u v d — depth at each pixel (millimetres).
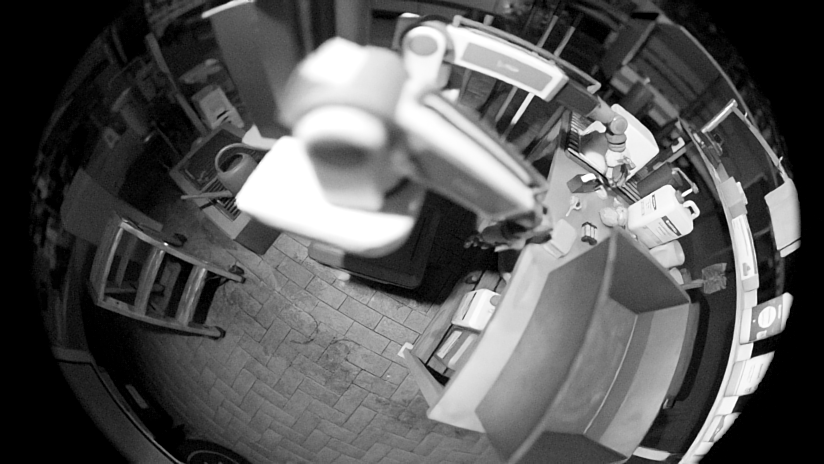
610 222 555
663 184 535
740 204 176
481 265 1139
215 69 1500
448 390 383
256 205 299
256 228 1015
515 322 454
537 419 199
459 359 744
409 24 301
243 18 134
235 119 1431
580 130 749
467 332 816
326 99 155
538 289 490
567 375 212
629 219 615
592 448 203
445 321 1010
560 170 659
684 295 282
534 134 1927
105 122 916
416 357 887
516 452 159
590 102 373
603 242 334
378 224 309
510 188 301
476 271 1124
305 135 168
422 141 227
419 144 232
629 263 342
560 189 624
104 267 335
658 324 341
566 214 586
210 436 594
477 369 405
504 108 962
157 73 448
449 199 1489
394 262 1018
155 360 730
